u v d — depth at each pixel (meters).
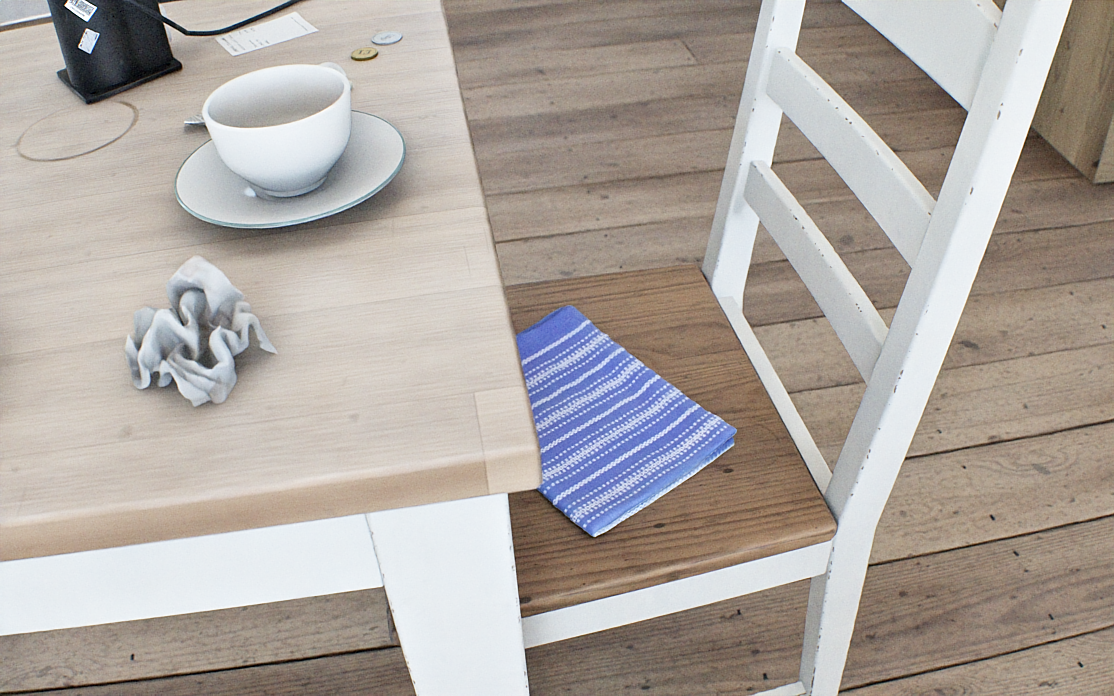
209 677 1.231
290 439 0.485
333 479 0.466
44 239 0.636
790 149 2.177
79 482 0.467
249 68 0.824
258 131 0.587
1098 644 1.205
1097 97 1.970
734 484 0.843
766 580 0.841
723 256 1.040
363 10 0.911
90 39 0.778
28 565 0.503
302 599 1.321
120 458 0.479
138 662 1.250
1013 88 0.572
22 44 0.916
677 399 0.901
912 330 0.694
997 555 1.324
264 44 0.862
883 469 0.778
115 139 0.739
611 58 2.571
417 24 0.876
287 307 0.566
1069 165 2.102
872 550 1.345
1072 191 2.020
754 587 0.843
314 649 1.262
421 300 0.565
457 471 0.474
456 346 0.533
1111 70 1.908
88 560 0.508
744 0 2.860
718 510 0.822
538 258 1.896
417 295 0.569
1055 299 1.745
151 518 0.462
